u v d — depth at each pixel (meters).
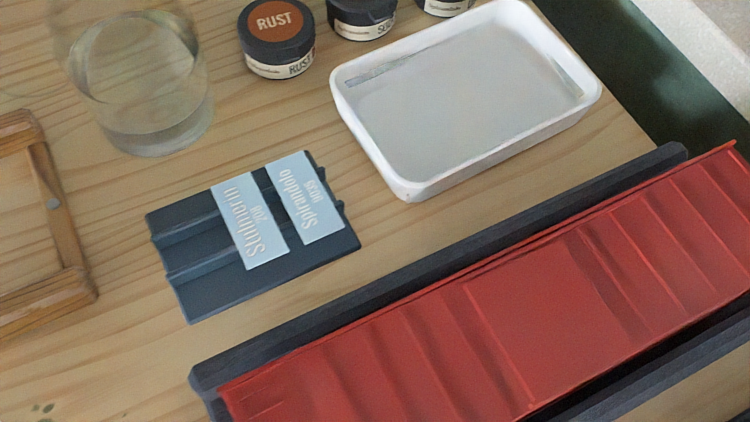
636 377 0.280
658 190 0.281
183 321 0.326
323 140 0.382
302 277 0.339
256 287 0.331
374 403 0.234
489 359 0.243
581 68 0.377
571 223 0.272
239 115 0.389
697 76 0.380
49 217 0.343
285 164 0.352
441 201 0.364
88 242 0.345
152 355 0.317
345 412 0.232
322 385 0.236
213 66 0.406
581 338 0.247
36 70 0.400
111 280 0.335
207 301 0.327
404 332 0.247
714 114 0.380
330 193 0.360
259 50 0.378
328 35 0.422
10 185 0.361
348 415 0.232
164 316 0.327
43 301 0.306
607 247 0.267
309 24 0.387
